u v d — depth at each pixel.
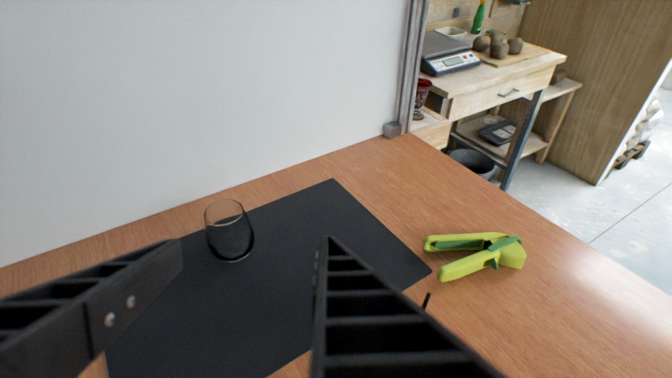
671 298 0.668
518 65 1.670
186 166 0.793
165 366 0.549
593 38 2.128
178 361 0.555
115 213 0.759
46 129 0.612
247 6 0.688
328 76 0.878
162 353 0.564
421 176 0.942
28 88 0.571
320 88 0.884
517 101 2.669
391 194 0.882
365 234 0.771
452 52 1.609
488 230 0.793
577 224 2.131
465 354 0.063
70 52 0.576
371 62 0.931
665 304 0.658
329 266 0.113
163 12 0.617
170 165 0.770
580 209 2.235
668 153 2.753
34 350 0.072
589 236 2.057
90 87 0.615
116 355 0.561
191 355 0.563
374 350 0.075
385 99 1.033
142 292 0.110
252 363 0.555
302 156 0.969
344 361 0.061
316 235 0.765
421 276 0.688
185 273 0.683
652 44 1.915
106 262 0.111
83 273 0.104
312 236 0.763
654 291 0.679
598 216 2.189
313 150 0.980
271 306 0.632
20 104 0.576
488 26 2.295
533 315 0.634
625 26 1.984
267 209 0.825
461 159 2.370
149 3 0.599
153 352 0.565
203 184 0.841
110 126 0.665
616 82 2.107
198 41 0.672
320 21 0.789
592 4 2.075
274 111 0.845
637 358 0.579
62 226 0.712
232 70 0.737
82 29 0.569
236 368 0.549
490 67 1.644
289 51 0.785
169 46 0.649
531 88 1.784
